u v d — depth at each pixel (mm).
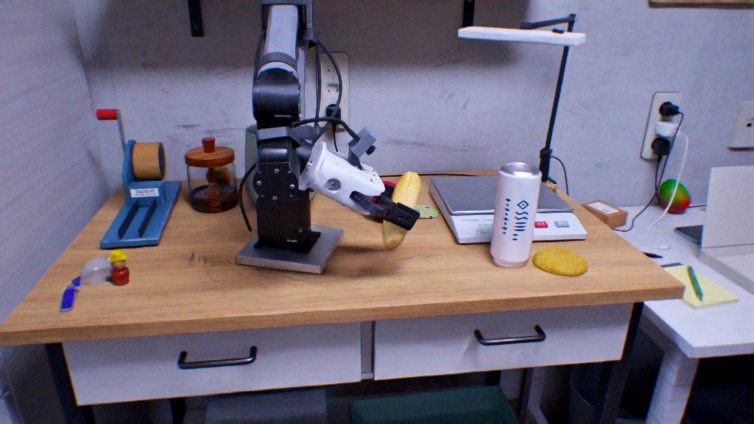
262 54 1184
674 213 1412
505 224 844
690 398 1168
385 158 1317
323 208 1100
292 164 675
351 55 1212
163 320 727
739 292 1045
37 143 923
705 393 1175
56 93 1004
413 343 827
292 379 821
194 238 961
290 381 822
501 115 1316
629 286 827
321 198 1151
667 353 963
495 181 1149
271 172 662
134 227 959
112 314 737
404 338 821
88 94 1157
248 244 903
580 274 857
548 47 1268
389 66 1233
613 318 864
